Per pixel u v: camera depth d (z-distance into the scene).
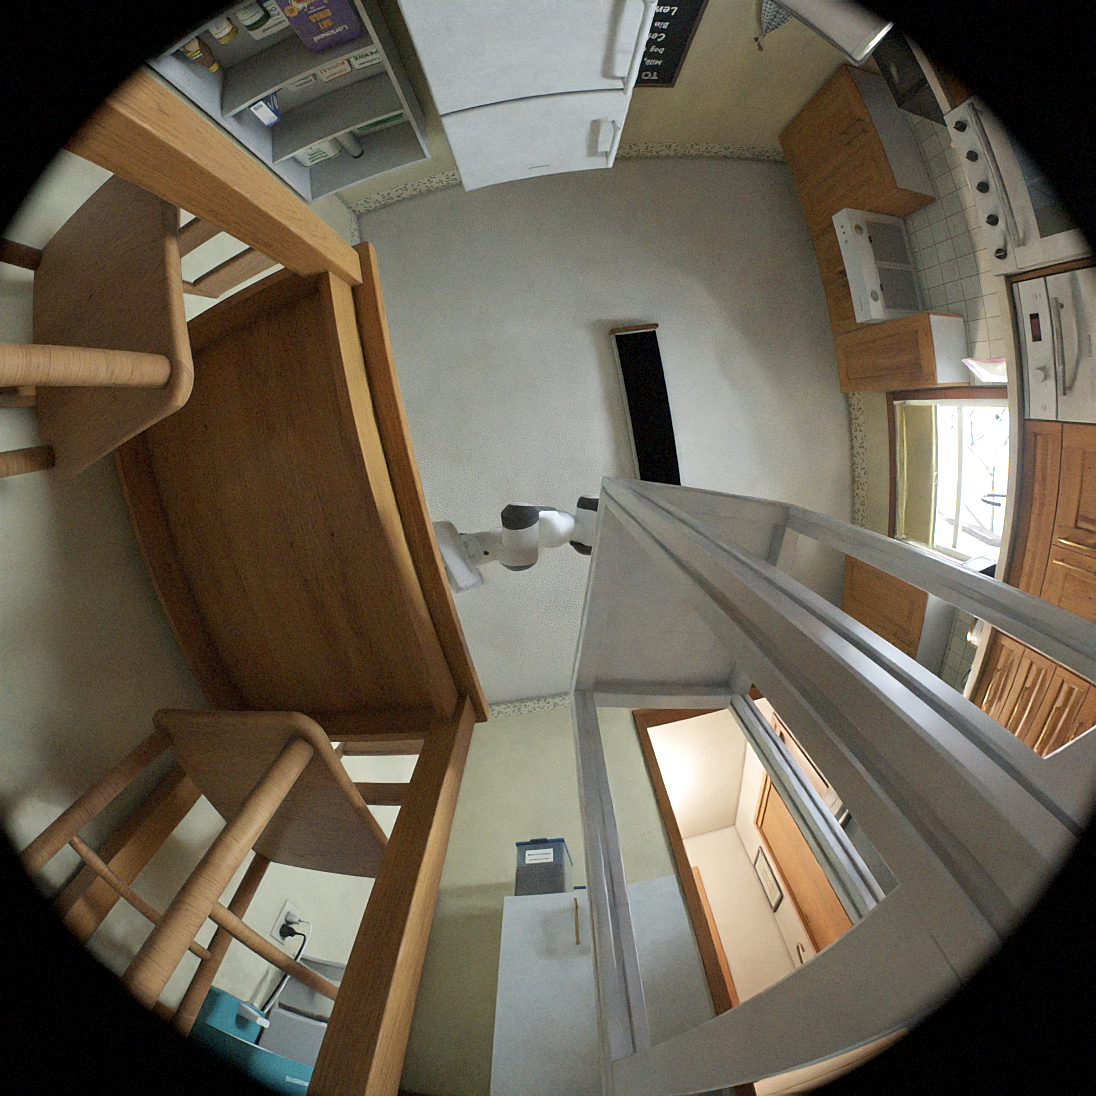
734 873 2.716
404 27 0.676
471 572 0.952
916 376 1.289
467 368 2.150
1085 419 0.456
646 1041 0.165
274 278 0.436
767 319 2.039
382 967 0.228
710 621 0.209
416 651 0.589
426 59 0.532
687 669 0.745
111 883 0.220
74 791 0.299
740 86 1.082
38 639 0.320
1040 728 0.630
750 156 1.688
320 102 0.881
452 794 0.503
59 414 0.288
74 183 0.288
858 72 0.760
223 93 0.591
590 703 0.677
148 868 0.363
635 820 1.585
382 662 0.688
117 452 0.497
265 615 0.667
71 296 0.246
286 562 0.636
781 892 2.082
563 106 0.794
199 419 0.563
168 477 0.591
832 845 0.353
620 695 0.715
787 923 1.918
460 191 1.842
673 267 1.974
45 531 0.362
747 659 0.164
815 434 2.225
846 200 1.259
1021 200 0.387
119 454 0.499
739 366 2.127
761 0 0.554
